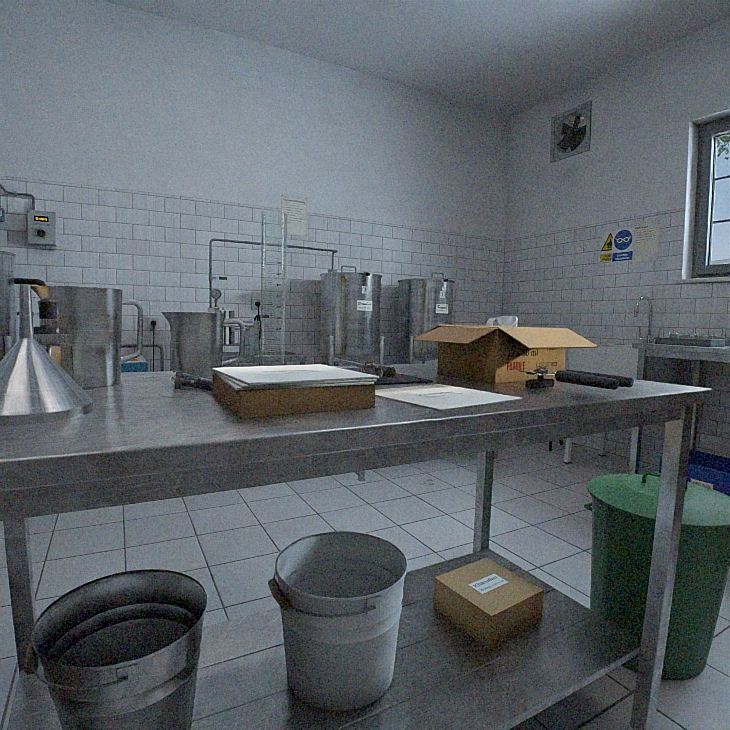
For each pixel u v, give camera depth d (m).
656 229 3.222
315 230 3.591
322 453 0.547
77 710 0.667
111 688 0.661
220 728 0.836
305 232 3.549
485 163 4.330
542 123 4.072
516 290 4.419
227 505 2.445
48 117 2.701
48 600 1.545
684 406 0.980
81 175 2.818
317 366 0.824
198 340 0.922
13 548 0.928
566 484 2.866
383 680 0.923
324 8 2.871
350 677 0.875
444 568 1.442
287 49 3.340
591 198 3.675
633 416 0.900
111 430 0.515
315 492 2.664
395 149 3.860
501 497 2.638
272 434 0.518
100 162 2.860
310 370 0.752
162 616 0.910
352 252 3.758
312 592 1.091
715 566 1.181
